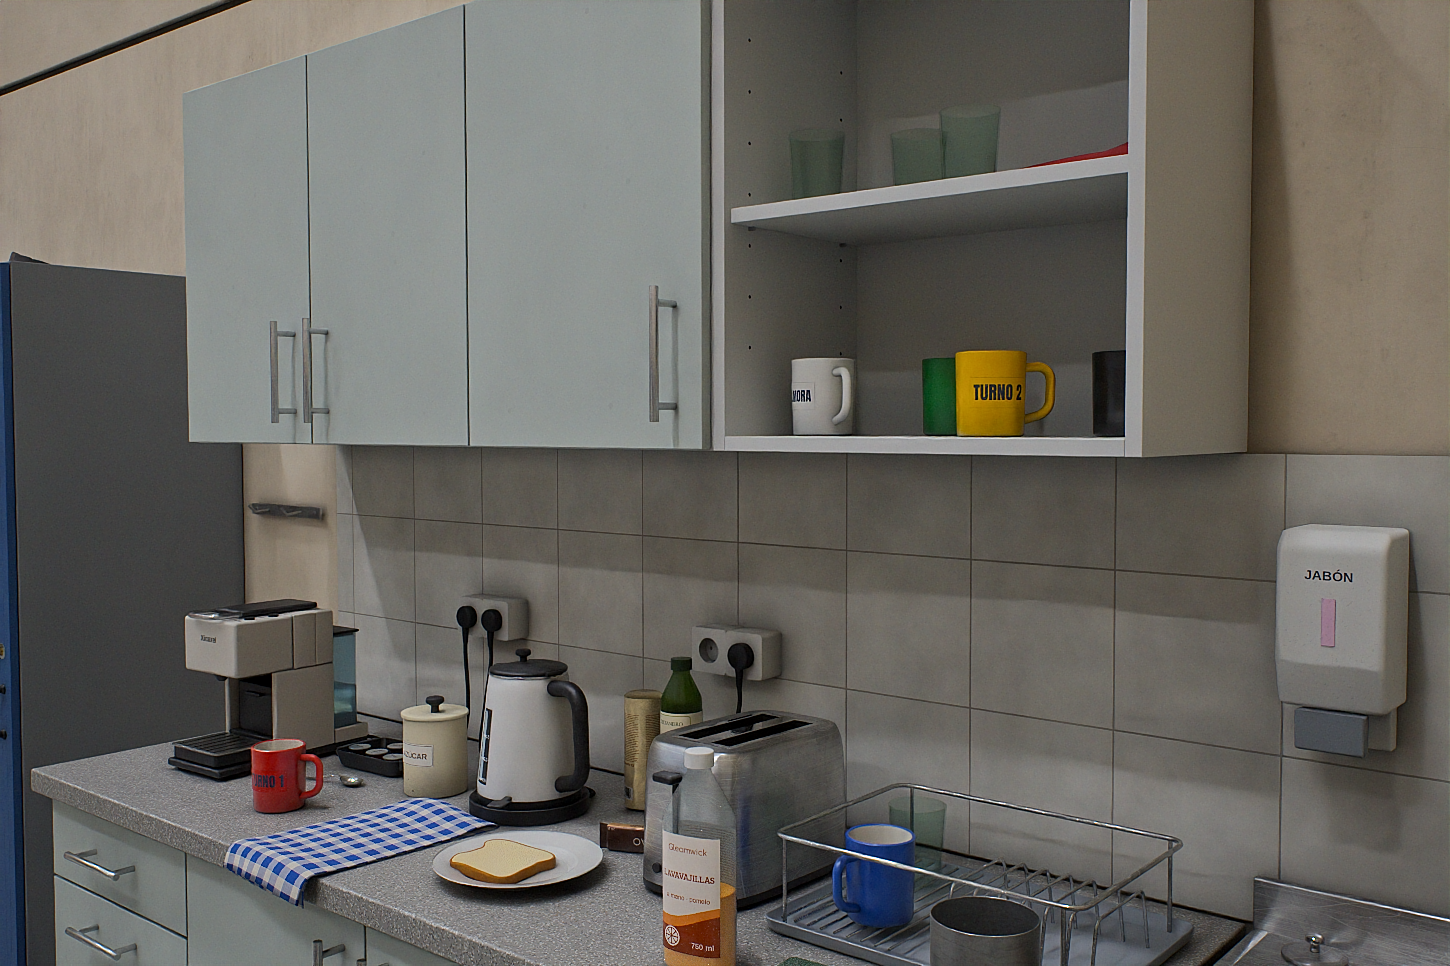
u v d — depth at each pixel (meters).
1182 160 1.354
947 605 1.784
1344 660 1.369
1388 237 1.430
